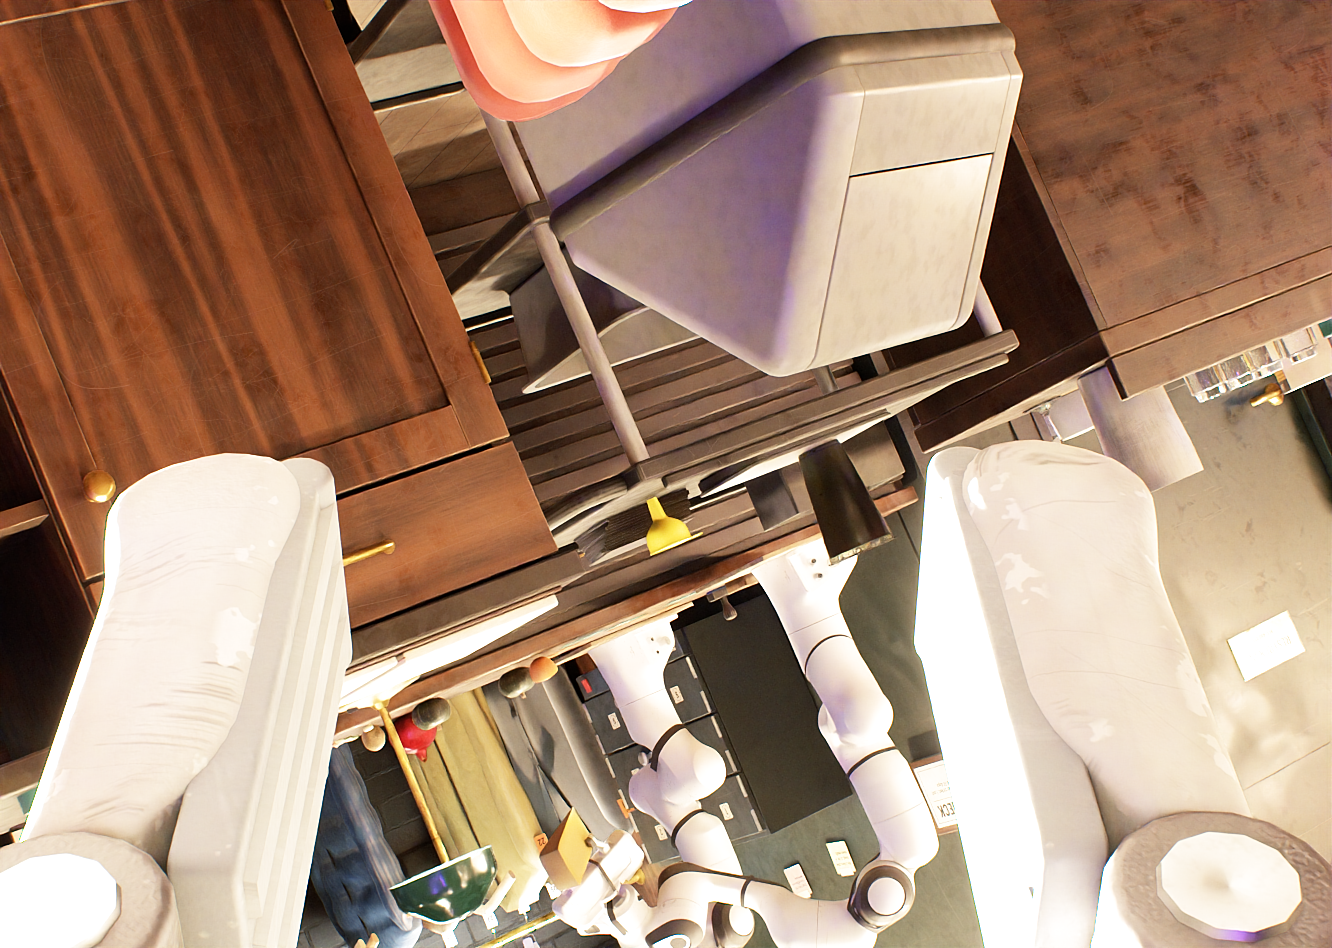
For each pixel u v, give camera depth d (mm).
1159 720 120
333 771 5552
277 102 2562
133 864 111
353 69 2613
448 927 5782
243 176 2517
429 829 2881
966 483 138
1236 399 5360
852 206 2100
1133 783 116
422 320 2568
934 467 140
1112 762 117
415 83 3158
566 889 4245
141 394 2393
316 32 2603
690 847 4899
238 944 116
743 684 5221
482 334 4368
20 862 111
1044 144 3151
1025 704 122
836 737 4284
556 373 3129
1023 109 3150
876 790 4253
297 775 127
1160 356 3148
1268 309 3273
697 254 2149
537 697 5985
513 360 4385
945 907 5130
